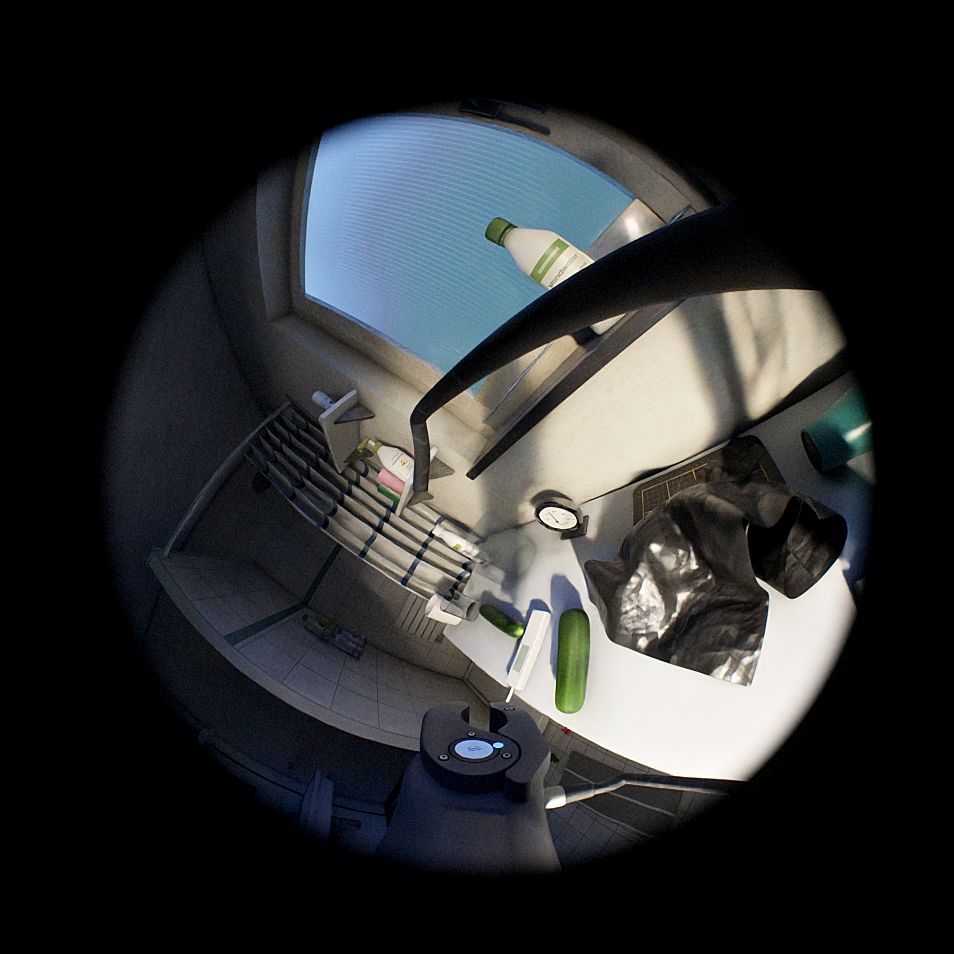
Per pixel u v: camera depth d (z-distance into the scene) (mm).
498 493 581
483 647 405
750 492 103
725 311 87
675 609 154
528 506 570
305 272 270
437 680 1134
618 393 246
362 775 542
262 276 197
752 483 107
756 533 94
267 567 978
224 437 777
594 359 205
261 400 892
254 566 880
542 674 246
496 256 215
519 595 438
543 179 87
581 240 153
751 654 55
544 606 354
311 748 503
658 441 265
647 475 322
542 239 130
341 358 440
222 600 384
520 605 412
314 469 711
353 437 616
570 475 415
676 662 115
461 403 491
